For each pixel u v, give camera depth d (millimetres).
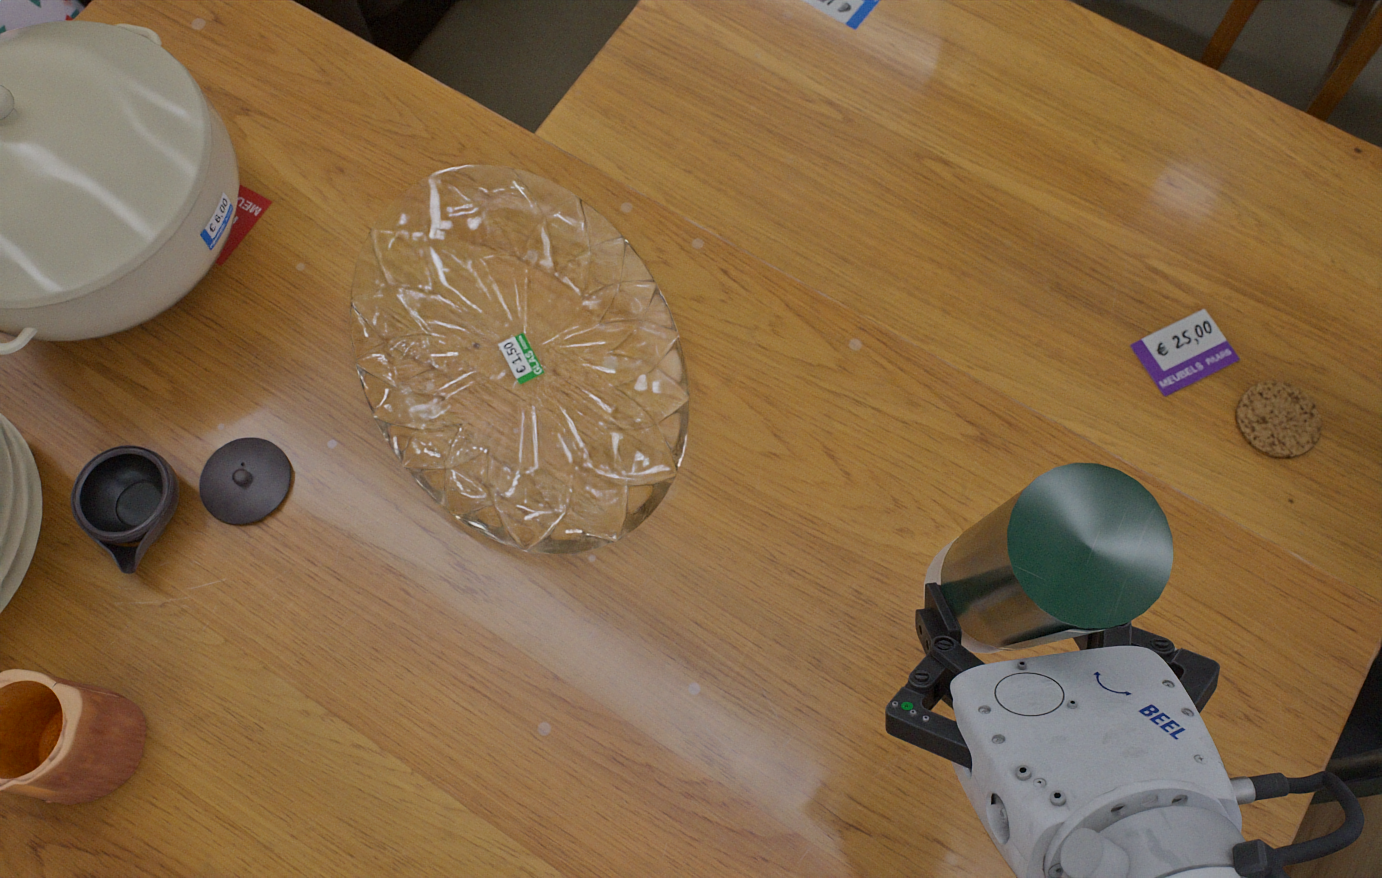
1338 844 454
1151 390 1387
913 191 1483
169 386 994
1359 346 1402
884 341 998
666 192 1487
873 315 1425
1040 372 1397
